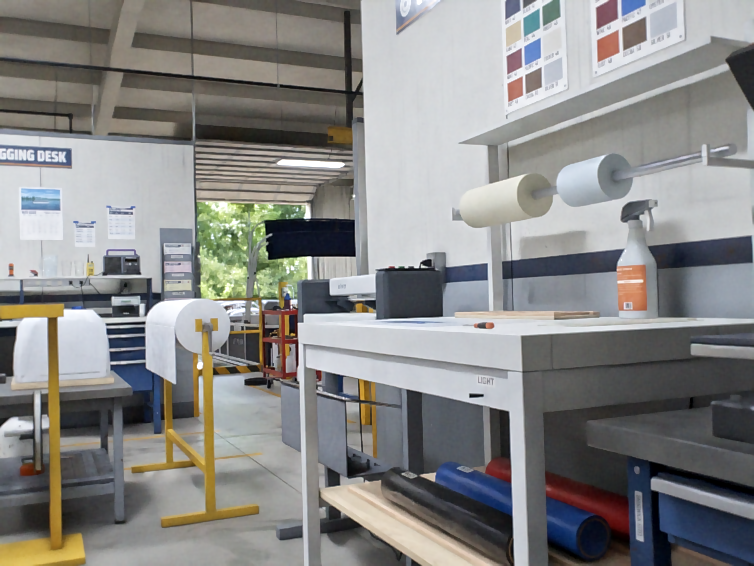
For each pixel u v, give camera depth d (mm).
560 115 2061
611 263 2001
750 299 1611
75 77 11021
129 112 12763
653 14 1848
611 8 1983
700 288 1732
